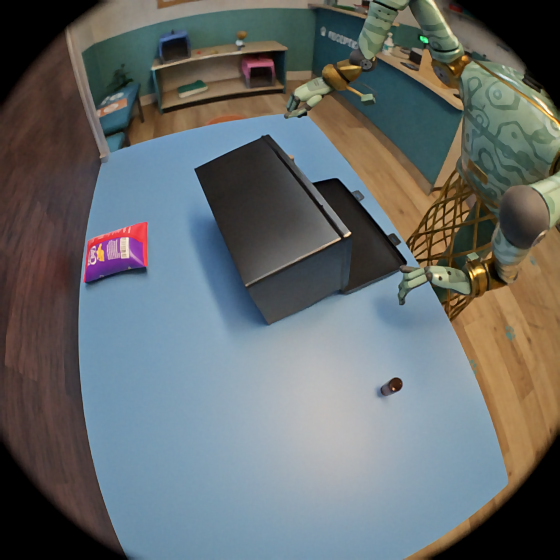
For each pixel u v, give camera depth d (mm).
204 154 841
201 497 365
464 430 418
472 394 458
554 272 1518
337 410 460
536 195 211
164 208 711
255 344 526
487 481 343
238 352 517
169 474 384
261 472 398
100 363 486
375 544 306
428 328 543
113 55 1990
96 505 299
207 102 2545
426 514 329
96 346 505
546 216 206
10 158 311
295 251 412
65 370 418
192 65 2453
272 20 2229
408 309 567
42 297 404
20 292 334
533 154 295
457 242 762
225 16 2063
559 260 1590
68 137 570
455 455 392
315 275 460
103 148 829
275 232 433
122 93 1930
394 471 390
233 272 609
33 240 398
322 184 753
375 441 425
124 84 2159
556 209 208
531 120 264
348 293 575
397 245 658
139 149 878
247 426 443
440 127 1480
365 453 414
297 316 558
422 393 469
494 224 593
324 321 553
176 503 353
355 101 2324
